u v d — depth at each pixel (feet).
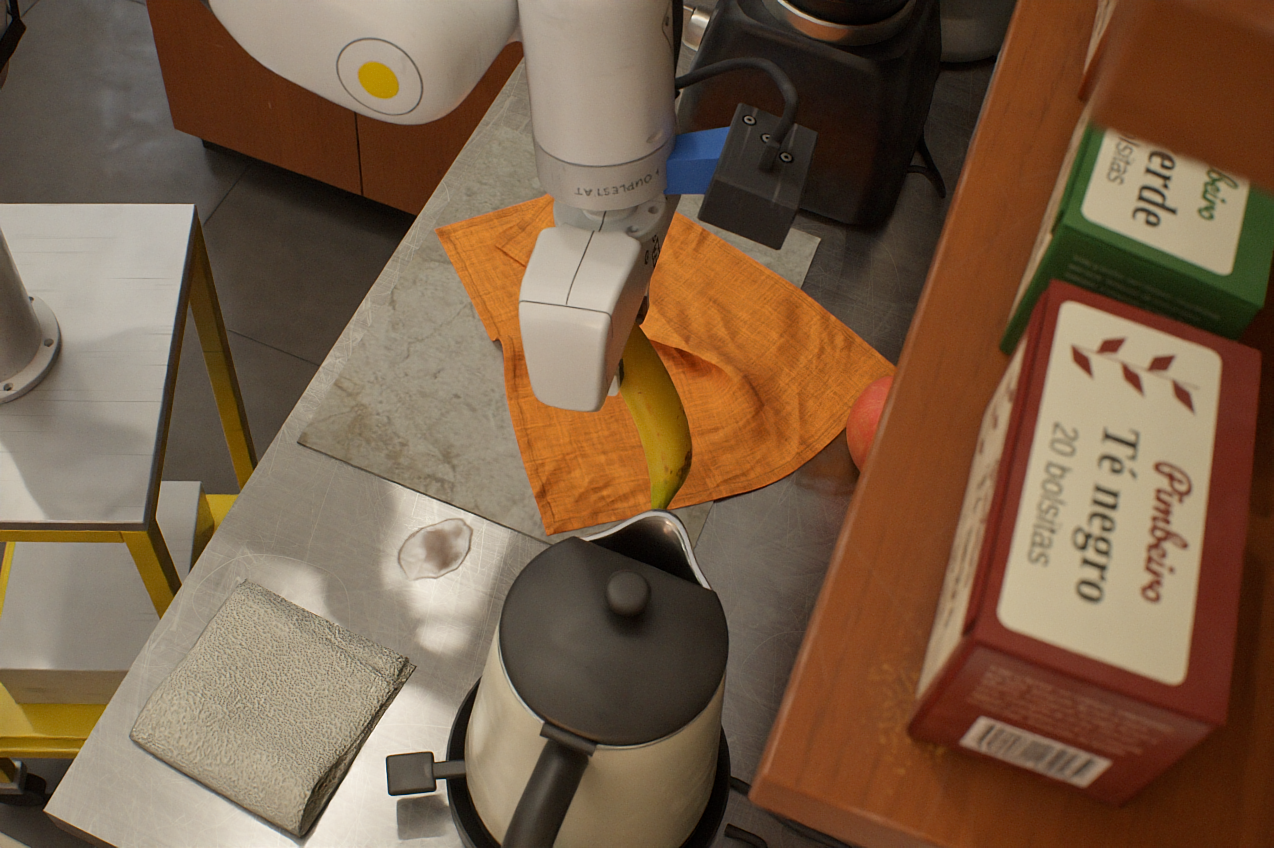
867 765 1.327
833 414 3.439
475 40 2.083
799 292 3.641
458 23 2.048
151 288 4.091
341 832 2.765
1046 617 1.175
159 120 7.808
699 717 2.261
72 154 7.609
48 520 3.635
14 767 5.373
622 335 2.472
